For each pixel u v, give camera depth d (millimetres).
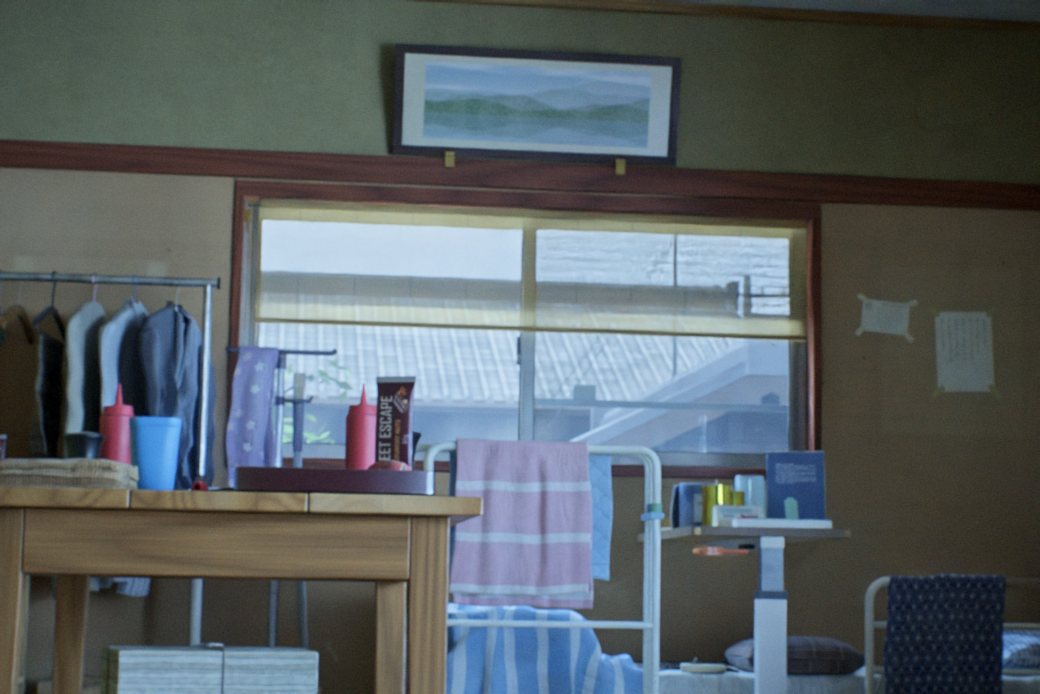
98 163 5805
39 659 5631
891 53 6183
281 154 5877
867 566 5970
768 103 6111
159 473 2446
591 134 5982
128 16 5892
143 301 5793
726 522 5053
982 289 6125
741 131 6089
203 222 5844
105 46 5872
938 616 4955
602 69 5961
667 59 5972
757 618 4870
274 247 5874
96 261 5790
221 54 5913
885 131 6148
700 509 5283
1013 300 6133
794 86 6129
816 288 6039
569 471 4573
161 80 5881
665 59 5971
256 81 5917
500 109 5940
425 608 2299
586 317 5988
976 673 4945
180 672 2308
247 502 2253
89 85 5852
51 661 5634
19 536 2251
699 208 6023
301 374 5528
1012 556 6031
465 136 5937
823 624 5930
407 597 2315
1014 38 6241
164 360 5401
